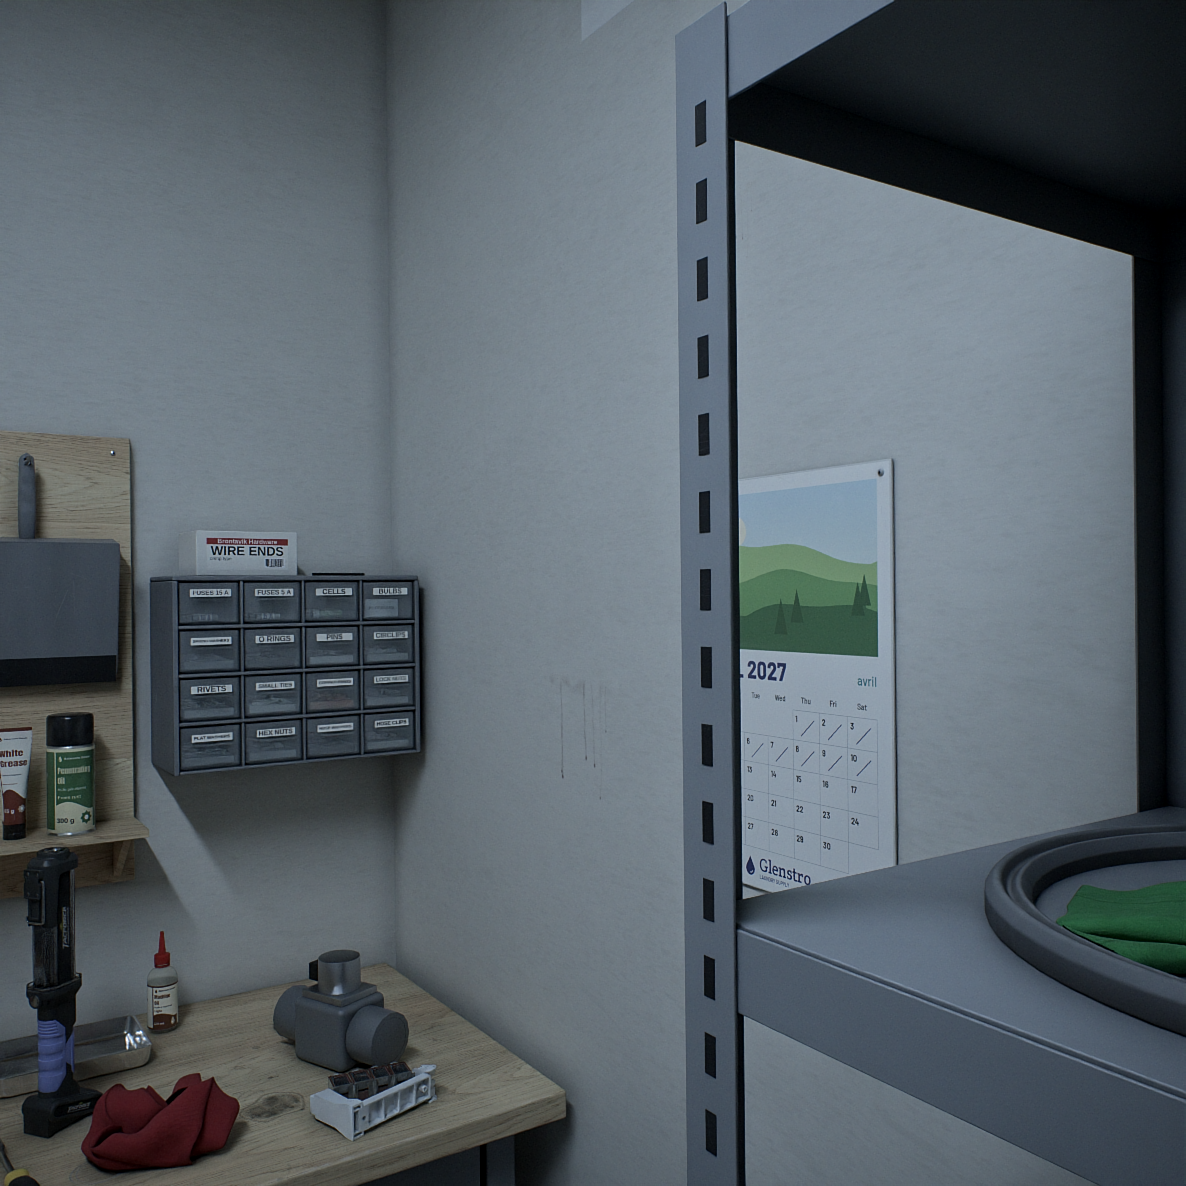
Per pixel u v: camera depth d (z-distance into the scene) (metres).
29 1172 1.260
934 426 0.966
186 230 1.784
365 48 1.957
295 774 1.880
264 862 1.850
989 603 0.920
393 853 1.980
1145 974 0.400
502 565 1.631
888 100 0.593
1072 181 0.714
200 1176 1.247
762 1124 1.163
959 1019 0.411
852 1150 1.056
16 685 1.604
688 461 0.540
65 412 1.683
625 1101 1.376
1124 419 0.819
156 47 1.759
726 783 0.518
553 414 1.505
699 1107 0.537
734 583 0.563
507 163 1.607
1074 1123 0.372
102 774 1.691
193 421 1.789
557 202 1.491
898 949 0.480
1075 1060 0.371
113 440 1.702
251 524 1.840
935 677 0.968
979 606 0.928
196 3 1.794
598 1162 1.429
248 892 1.835
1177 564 0.783
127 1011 1.728
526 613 1.573
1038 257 0.878
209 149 1.805
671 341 1.282
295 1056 1.569
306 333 1.895
